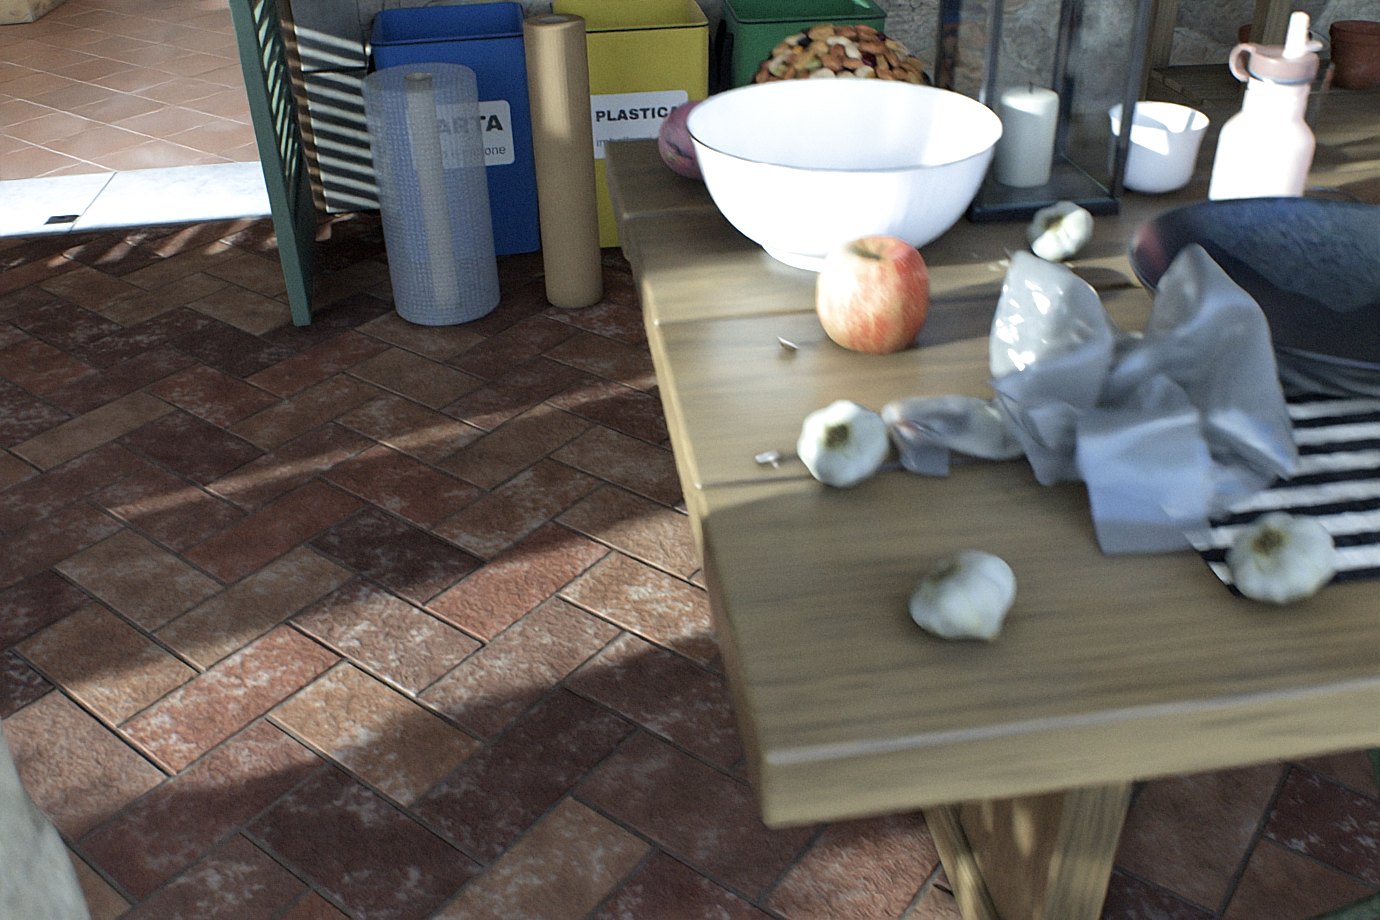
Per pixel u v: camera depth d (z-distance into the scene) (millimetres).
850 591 611
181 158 3673
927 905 1354
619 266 2888
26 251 3069
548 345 2546
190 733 1606
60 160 3696
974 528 654
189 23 5286
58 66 4710
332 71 3045
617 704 1639
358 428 2274
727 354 831
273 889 1391
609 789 1511
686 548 1935
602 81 2763
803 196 864
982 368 807
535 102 2472
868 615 595
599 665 1705
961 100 991
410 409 2330
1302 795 1473
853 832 1446
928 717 535
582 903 1368
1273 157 944
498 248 2947
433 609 1818
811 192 859
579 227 2598
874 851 1421
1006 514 665
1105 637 577
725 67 2890
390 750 1575
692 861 1416
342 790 1518
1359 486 677
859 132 1049
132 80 4483
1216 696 541
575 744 1578
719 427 749
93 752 1578
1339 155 1160
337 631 1779
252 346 2575
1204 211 900
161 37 5072
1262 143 943
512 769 1543
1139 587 608
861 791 535
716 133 1001
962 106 989
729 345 843
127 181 3506
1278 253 900
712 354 832
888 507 673
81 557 1946
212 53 4799
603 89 2773
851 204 861
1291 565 567
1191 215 895
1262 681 548
